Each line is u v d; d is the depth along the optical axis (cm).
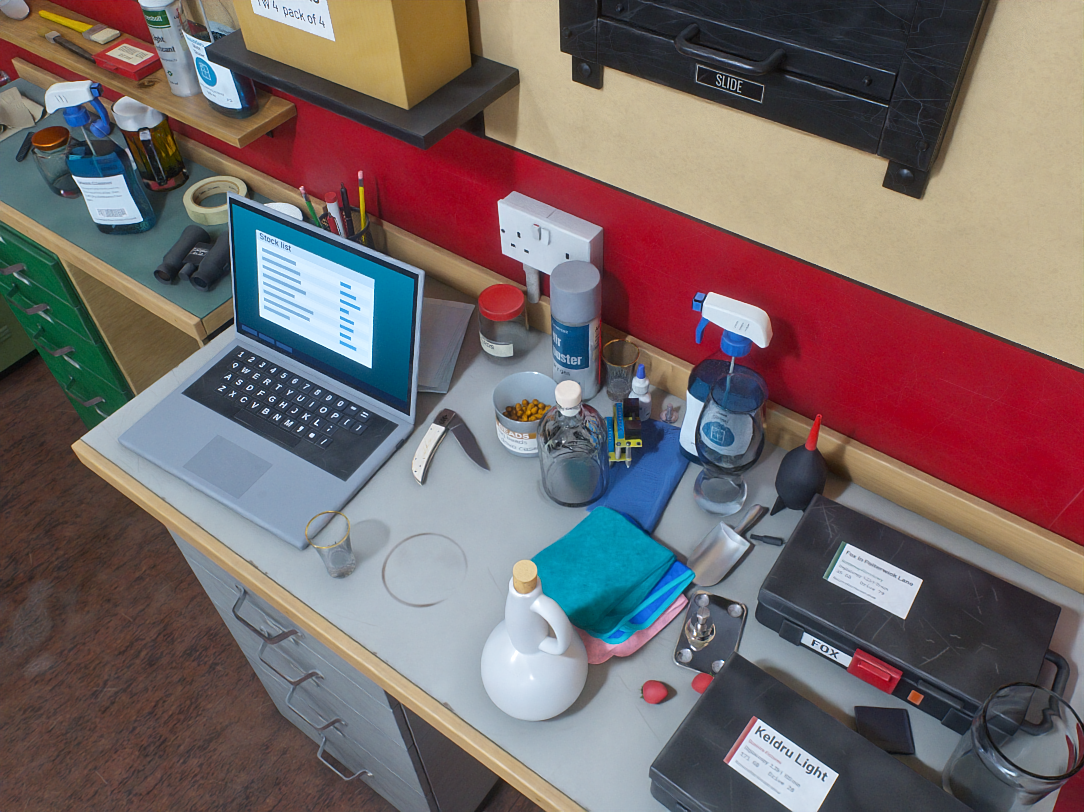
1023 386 92.9
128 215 149.8
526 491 115.6
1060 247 81.5
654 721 95.5
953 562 98.7
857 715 94.6
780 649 100.4
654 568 104.1
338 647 102.9
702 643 100.6
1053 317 86.1
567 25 95.4
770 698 89.3
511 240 122.3
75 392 217.5
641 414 121.5
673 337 120.4
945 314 93.1
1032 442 96.6
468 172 124.3
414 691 98.4
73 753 186.2
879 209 90.0
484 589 106.5
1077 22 69.6
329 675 130.9
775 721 87.8
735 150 95.8
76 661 199.7
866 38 78.6
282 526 111.3
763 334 99.0
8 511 227.1
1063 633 100.7
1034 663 90.9
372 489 116.6
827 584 97.4
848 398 108.5
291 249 119.5
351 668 119.5
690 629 100.8
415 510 114.2
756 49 84.7
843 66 80.7
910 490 109.7
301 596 106.6
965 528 108.2
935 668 90.8
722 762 85.4
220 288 143.5
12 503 228.7
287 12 102.8
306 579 108.1
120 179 145.2
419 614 104.6
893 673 91.8
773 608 98.5
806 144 90.3
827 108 83.6
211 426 122.3
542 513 113.3
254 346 132.2
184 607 207.7
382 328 116.8
